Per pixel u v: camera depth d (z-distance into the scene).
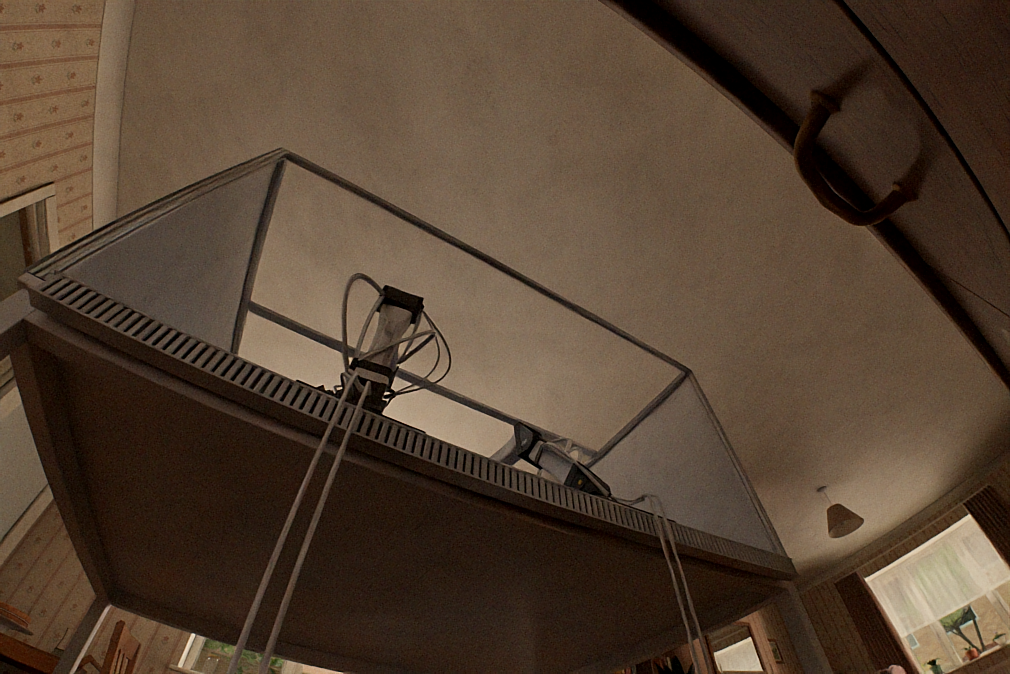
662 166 1.780
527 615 0.923
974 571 3.231
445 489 0.561
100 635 1.652
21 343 0.382
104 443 0.558
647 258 2.044
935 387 2.655
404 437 0.538
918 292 2.170
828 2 0.128
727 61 0.267
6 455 1.514
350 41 1.462
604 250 2.017
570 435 2.790
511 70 1.551
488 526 0.677
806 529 3.762
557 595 0.855
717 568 0.746
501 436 2.781
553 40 1.488
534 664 1.187
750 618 3.787
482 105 1.626
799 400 2.666
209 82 1.503
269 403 0.467
